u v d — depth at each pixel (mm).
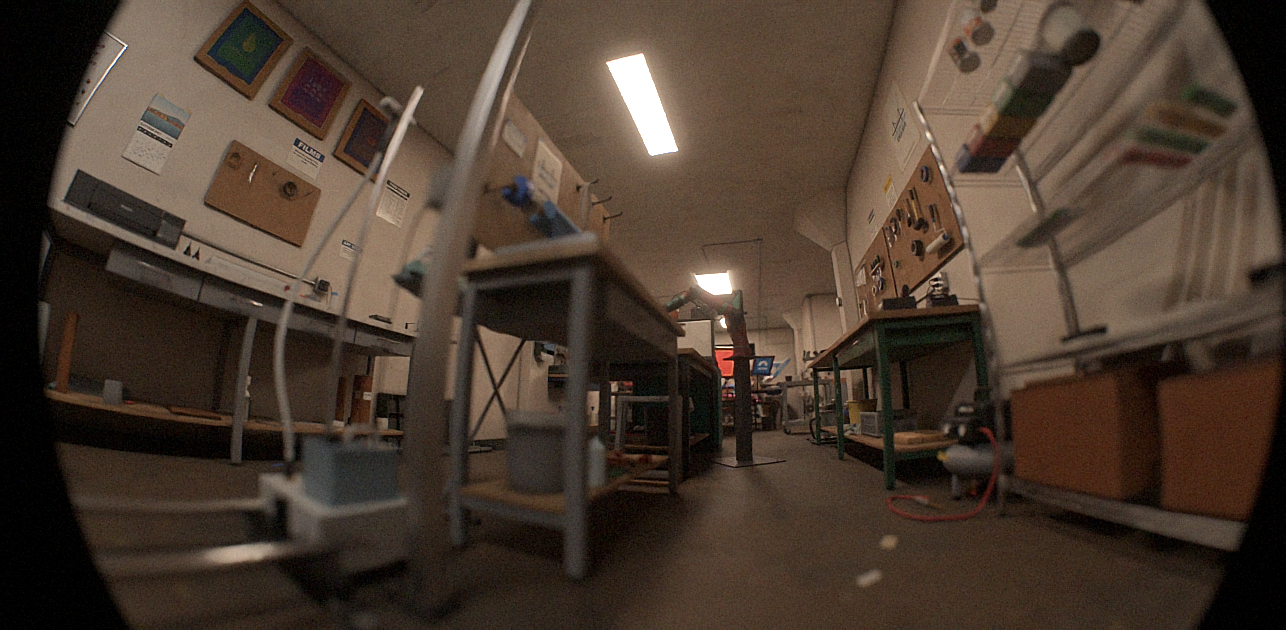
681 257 6212
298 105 1659
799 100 2796
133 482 374
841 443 2566
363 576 565
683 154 3608
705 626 570
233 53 1077
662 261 6382
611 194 4335
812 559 852
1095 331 622
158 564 140
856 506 1299
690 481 2106
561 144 3406
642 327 1422
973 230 1573
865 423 2344
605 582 769
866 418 2323
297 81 1604
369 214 880
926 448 1466
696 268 6696
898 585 613
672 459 1831
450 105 2722
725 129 3226
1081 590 322
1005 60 912
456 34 2039
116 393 491
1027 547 573
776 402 8294
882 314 1670
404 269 1121
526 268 1058
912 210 2281
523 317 1164
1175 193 395
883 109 2486
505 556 866
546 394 4701
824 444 3644
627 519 1327
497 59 883
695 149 3527
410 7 1726
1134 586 237
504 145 1305
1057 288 977
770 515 1323
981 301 1023
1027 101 714
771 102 2851
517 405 4308
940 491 1272
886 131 2532
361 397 1869
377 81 2276
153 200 815
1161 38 277
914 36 1678
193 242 1093
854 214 3834
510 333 1940
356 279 2321
